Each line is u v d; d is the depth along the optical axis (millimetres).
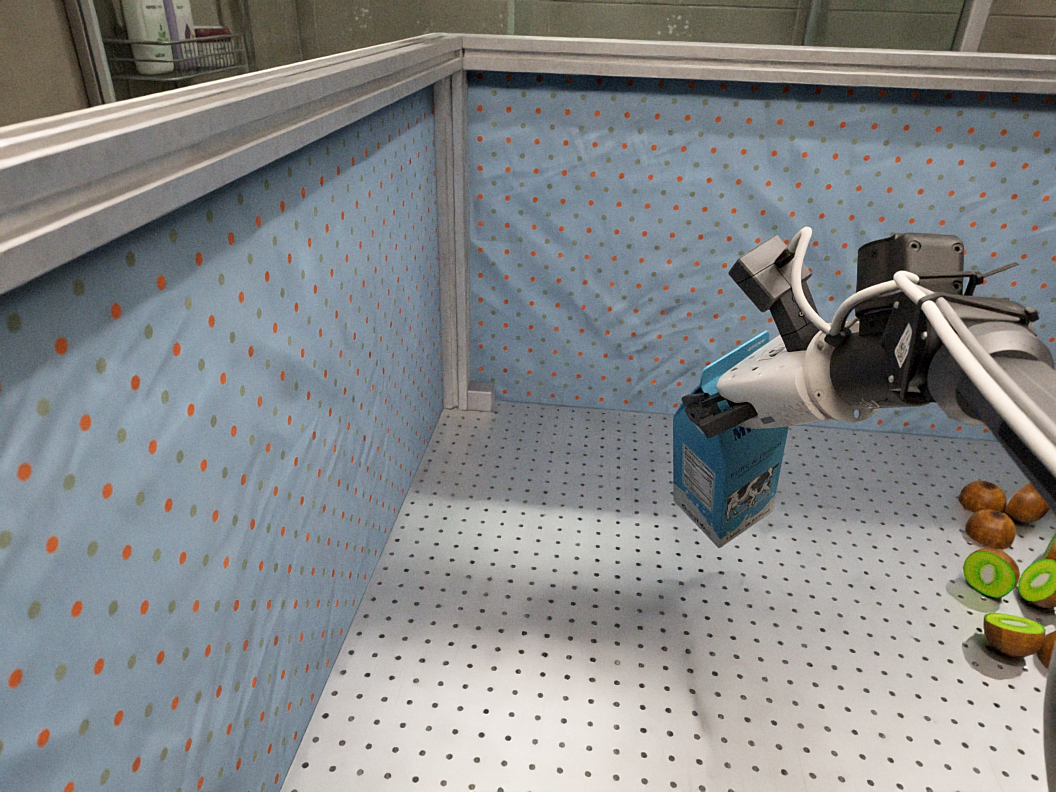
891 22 1722
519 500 985
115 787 390
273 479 558
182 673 449
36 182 252
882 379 470
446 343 1134
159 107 357
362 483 786
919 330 389
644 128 984
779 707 710
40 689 329
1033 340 360
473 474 1035
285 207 541
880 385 474
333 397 675
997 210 982
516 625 792
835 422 1166
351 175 676
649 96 964
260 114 410
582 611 812
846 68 894
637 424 1167
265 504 548
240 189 472
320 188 605
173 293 407
